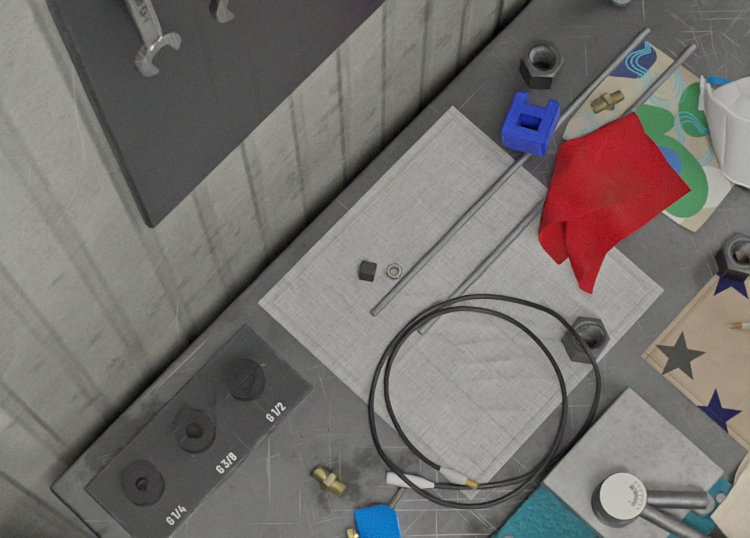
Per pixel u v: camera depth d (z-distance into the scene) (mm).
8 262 1234
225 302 1805
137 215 1384
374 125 1771
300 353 1727
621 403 1677
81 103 1134
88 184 1249
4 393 1439
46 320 1391
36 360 1444
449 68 1849
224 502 1686
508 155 1785
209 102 1290
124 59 1105
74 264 1348
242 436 1692
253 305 1741
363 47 1546
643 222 1763
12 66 1014
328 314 1738
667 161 1780
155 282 1555
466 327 1734
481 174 1779
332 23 1386
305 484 1691
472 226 1763
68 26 1005
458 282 1747
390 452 1700
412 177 1778
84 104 1139
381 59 1619
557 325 1735
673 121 1794
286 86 1408
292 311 1738
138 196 1318
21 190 1159
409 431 1705
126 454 1687
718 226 1765
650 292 1744
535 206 1765
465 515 1683
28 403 1512
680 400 1715
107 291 1463
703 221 1764
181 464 1684
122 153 1222
